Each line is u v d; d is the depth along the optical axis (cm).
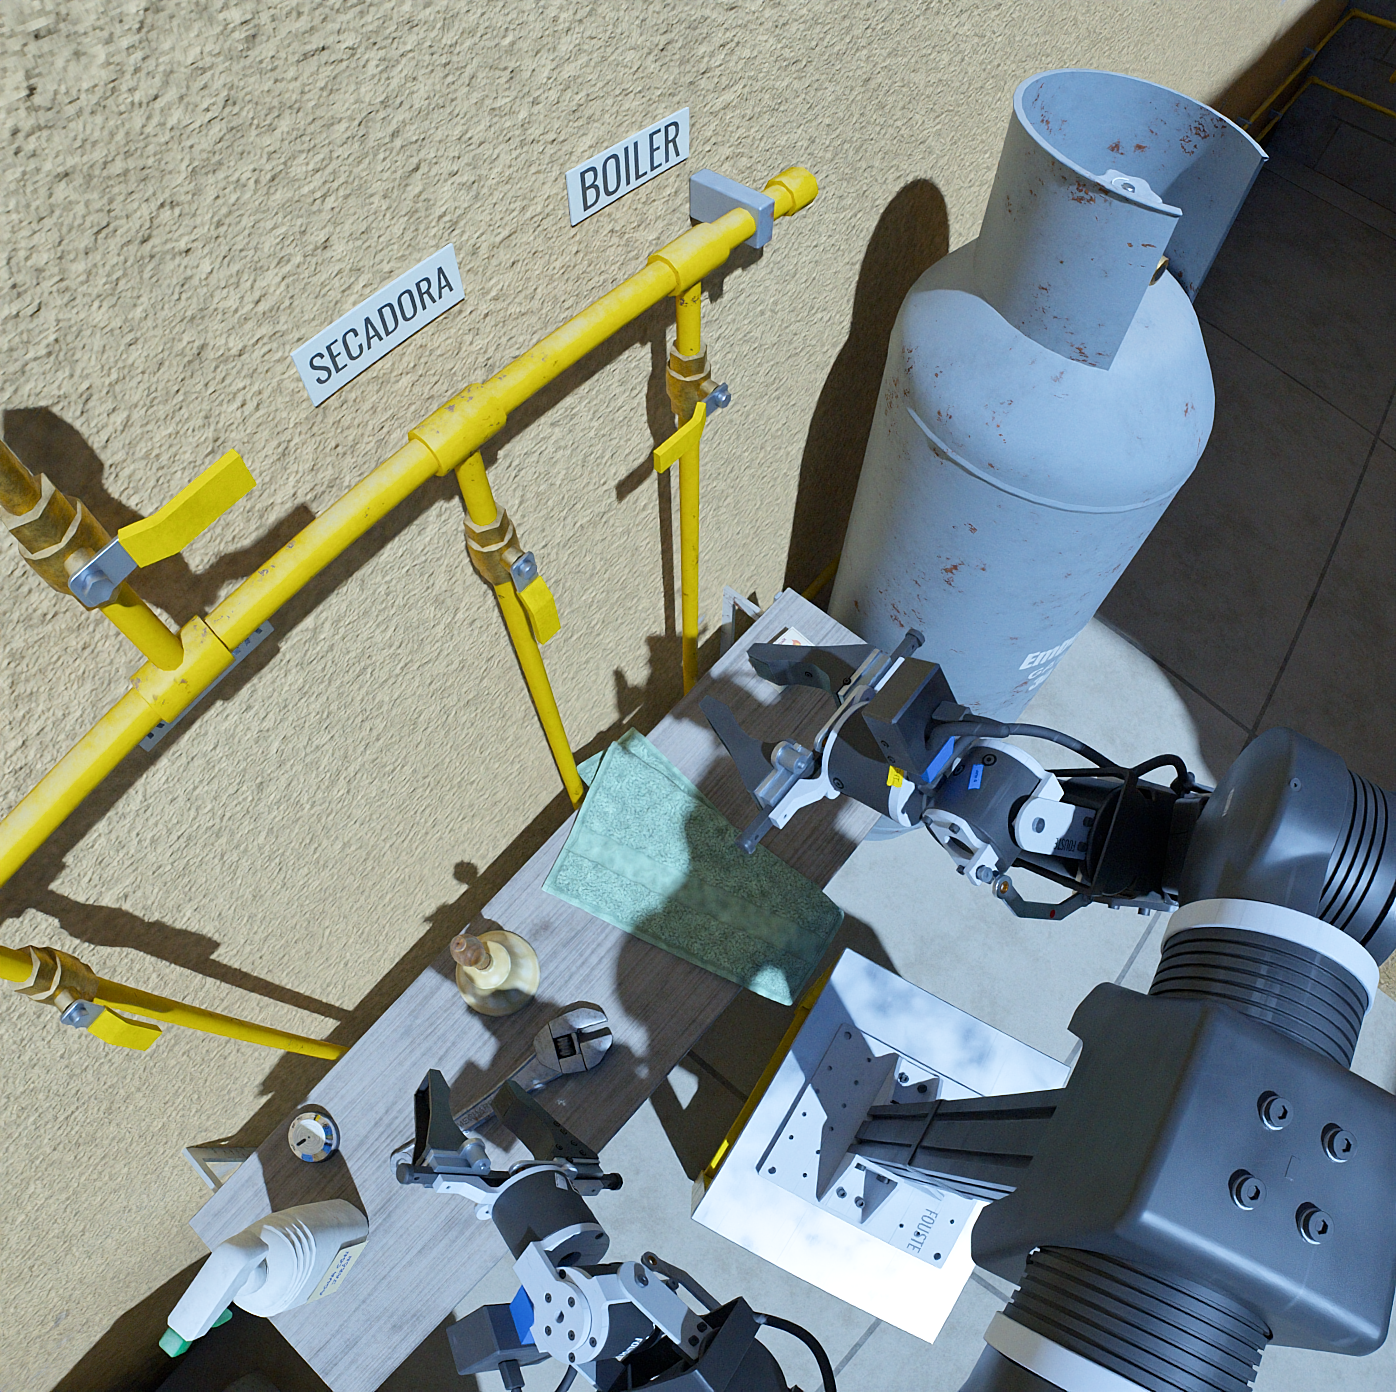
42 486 26.3
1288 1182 25.0
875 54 57.0
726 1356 41.0
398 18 29.8
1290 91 245.8
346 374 40.5
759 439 85.4
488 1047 78.6
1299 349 223.7
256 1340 117.9
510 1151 74.5
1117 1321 25.5
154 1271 85.3
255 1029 62.9
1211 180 58.7
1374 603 184.2
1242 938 32.2
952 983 147.6
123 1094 60.3
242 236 31.2
